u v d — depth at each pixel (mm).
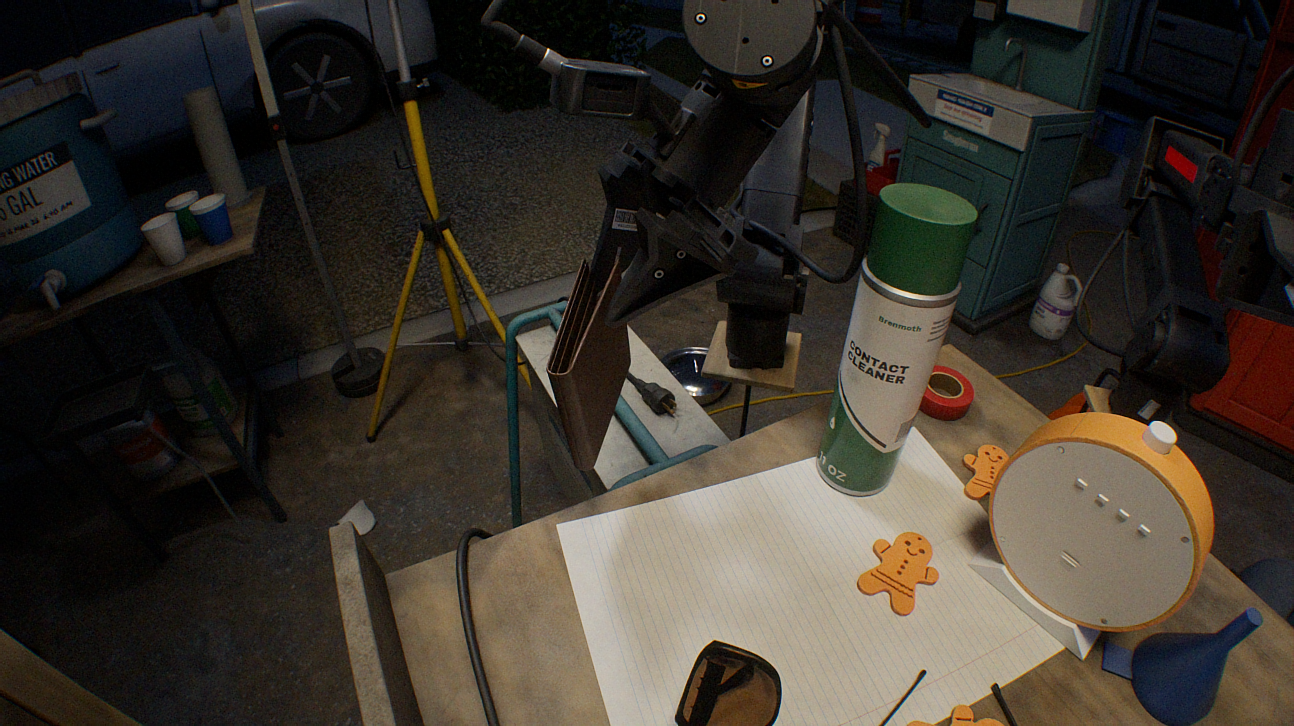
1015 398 524
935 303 329
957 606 362
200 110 1087
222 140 1158
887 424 395
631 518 447
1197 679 248
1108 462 269
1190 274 414
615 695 337
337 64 3296
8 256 848
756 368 567
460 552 413
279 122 1368
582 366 335
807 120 482
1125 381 456
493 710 324
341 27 3179
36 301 927
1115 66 5291
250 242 1067
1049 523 317
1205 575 338
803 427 514
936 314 335
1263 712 243
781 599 383
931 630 351
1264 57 1367
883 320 350
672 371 1782
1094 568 293
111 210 978
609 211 383
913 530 417
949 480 452
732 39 239
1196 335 370
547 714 328
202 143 1133
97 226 950
